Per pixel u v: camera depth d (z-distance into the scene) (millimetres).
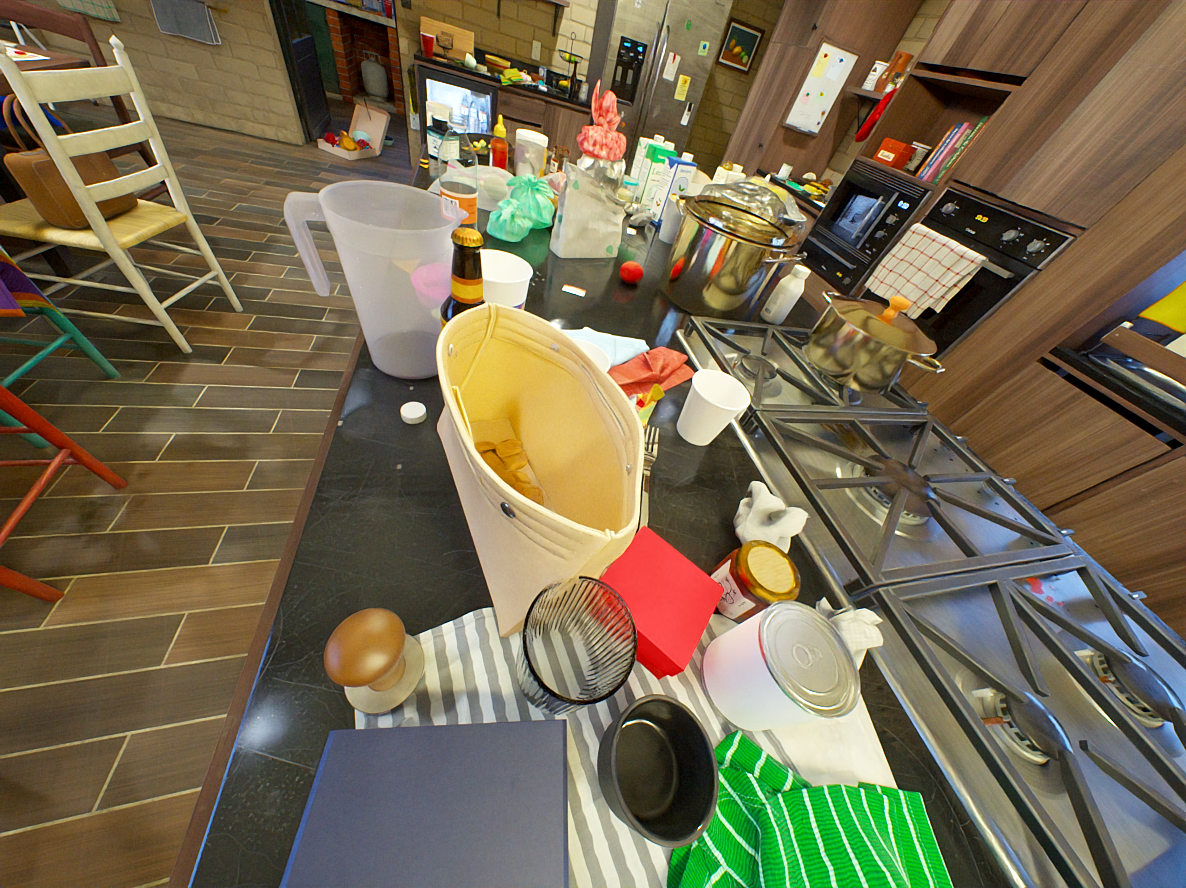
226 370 1611
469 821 239
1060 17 1461
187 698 924
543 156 1233
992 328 1643
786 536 435
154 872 752
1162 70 1198
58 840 752
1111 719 400
